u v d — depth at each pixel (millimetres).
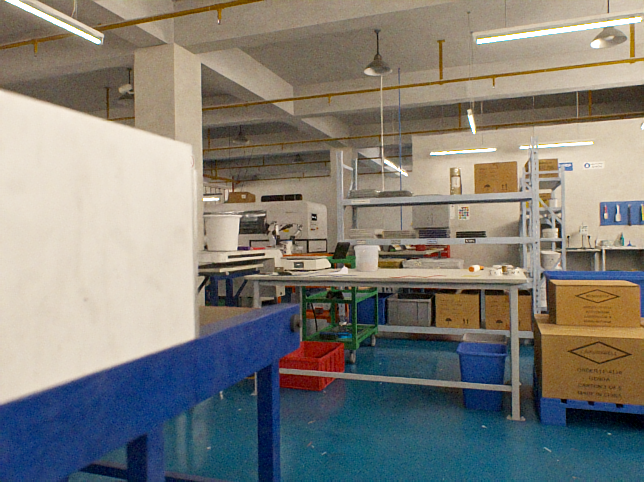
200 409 3218
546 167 6648
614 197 9038
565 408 2830
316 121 11394
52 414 840
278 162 18790
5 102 769
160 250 1111
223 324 1431
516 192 4865
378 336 5493
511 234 9610
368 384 3706
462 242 5033
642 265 8902
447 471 2316
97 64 7034
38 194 821
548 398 2859
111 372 968
